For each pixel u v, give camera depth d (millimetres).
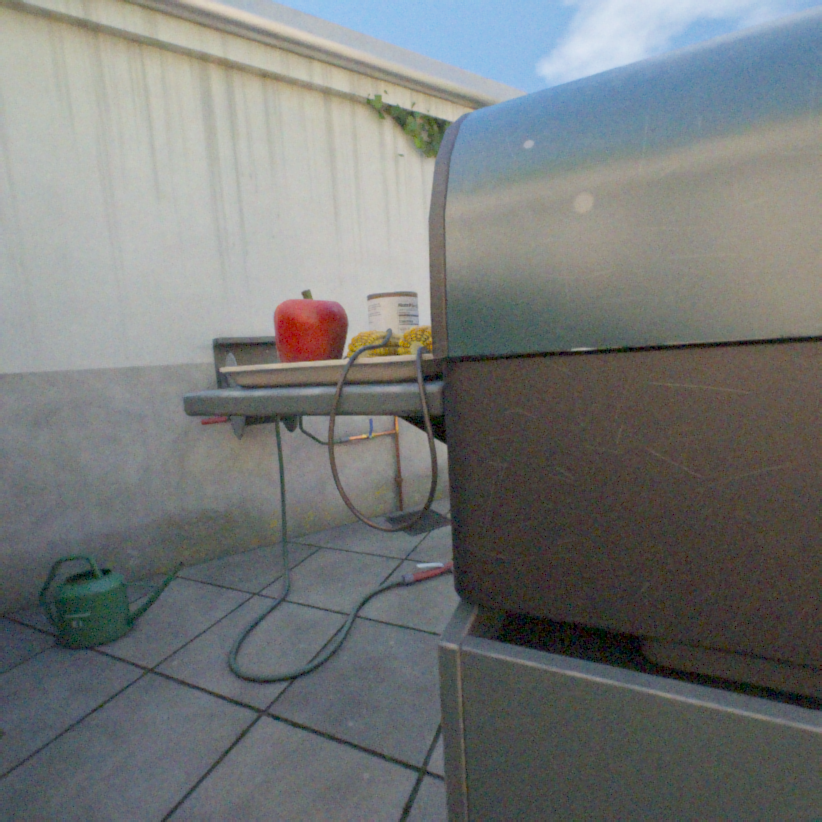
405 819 857
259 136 2081
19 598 1742
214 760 1017
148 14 1774
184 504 2027
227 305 2061
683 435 224
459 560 289
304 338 446
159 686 1270
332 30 2135
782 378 204
